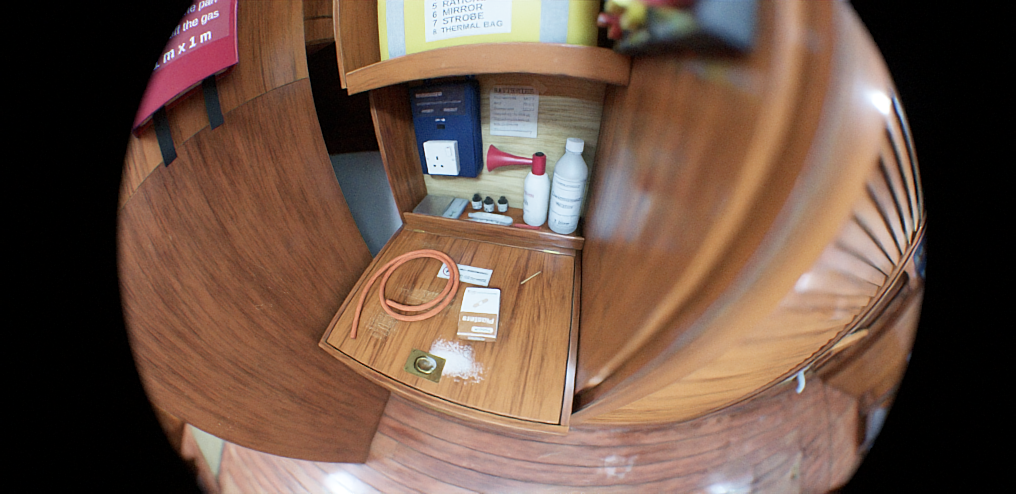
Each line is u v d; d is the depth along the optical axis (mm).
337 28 212
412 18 243
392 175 531
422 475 441
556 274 515
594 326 310
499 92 479
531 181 553
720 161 85
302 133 271
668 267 136
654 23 95
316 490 250
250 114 147
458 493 412
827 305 72
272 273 252
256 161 189
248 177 180
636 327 168
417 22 249
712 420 523
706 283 109
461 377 340
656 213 166
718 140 85
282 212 267
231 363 129
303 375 299
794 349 131
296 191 292
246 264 194
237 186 161
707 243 95
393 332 388
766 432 372
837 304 67
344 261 451
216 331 114
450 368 350
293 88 212
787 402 420
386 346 365
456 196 714
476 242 585
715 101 82
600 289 319
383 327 393
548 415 297
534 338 401
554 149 556
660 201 160
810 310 86
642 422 474
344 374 433
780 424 359
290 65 181
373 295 446
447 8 233
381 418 566
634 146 233
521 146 567
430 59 268
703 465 393
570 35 248
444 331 402
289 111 224
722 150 82
